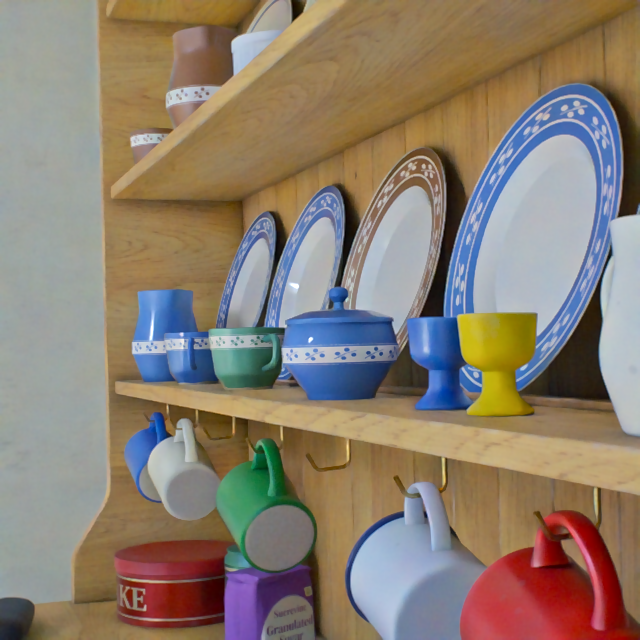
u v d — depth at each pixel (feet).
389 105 3.772
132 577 5.311
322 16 2.776
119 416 5.898
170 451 4.861
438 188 3.640
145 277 5.962
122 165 5.942
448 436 2.150
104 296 5.912
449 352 2.547
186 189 5.628
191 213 6.049
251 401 3.442
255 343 4.077
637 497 2.774
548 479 3.167
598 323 2.918
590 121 2.845
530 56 3.174
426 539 2.514
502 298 3.156
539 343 2.794
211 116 3.877
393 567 2.470
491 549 3.494
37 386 9.085
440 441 2.184
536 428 1.974
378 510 4.360
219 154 4.637
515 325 2.298
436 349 2.550
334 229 4.577
